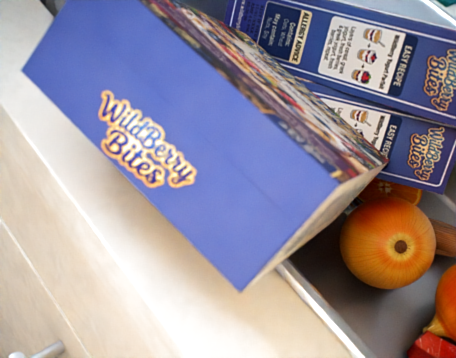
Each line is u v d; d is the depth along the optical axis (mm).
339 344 277
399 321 496
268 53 451
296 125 253
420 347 463
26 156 320
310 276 503
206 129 232
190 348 255
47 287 438
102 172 309
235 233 230
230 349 260
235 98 227
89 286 370
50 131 319
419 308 512
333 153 260
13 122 318
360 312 491
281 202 223
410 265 469
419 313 508
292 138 223
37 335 505
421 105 401
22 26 373
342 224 556
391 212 475
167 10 269
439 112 396
